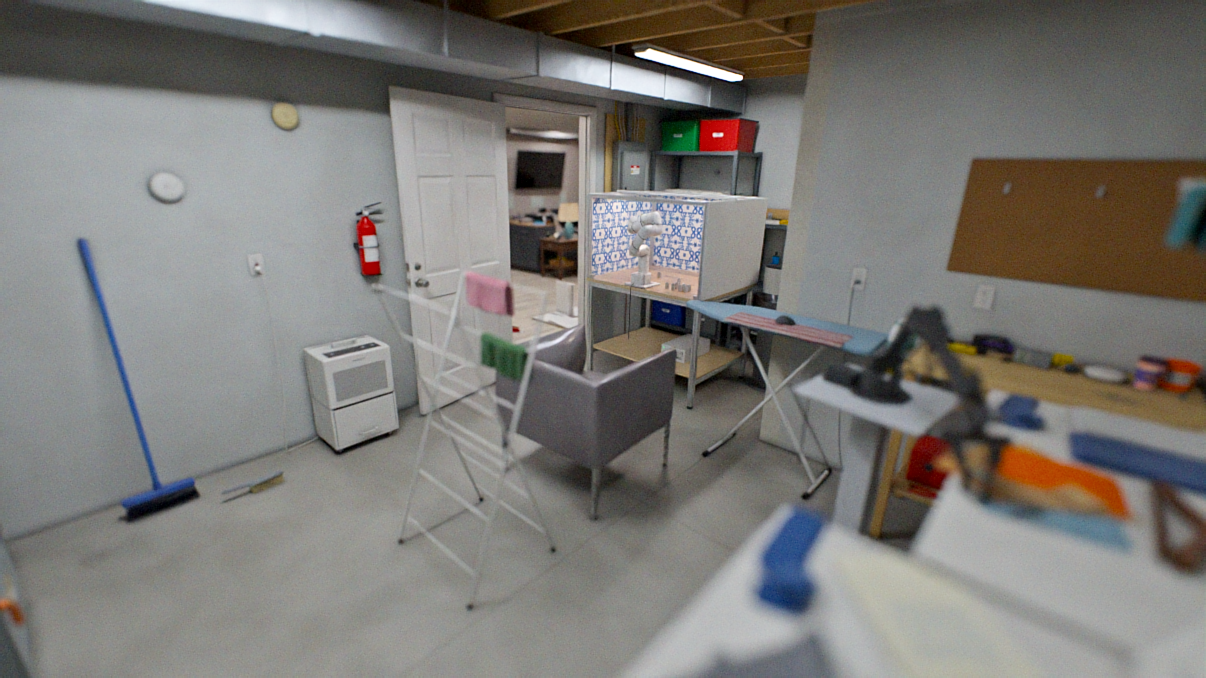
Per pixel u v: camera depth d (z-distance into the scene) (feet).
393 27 7.735
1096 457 4.743
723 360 13.374
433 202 10.784
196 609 6.578
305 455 10.014
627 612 6.690
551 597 6.889
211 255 8.657
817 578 3.122
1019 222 7.417
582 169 14.761
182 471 9.053
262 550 7.582
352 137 9.855
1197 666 2.386
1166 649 2.615
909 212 8.311
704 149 15.224
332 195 9.825
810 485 9.491
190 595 6.784
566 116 26.529
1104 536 3.802
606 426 7.956
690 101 13.532
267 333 9.541
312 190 9.554
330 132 9.558
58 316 7.499
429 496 8.889
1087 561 3.561
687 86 13.295
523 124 32.879
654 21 9.832
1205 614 3.159
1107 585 3.358
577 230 32.844
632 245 12.179
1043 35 6.868
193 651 6.025
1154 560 3.590
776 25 9.303
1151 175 6.486
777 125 15.055
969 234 7.830
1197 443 5.060
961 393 4.376
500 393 9.036
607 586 7.093
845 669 2.666
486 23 8.818
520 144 37.624
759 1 8.507
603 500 8.905
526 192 39.009
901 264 8.548
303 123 9.207
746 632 2.861
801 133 9.132
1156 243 6.584
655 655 2.712
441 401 12.009
